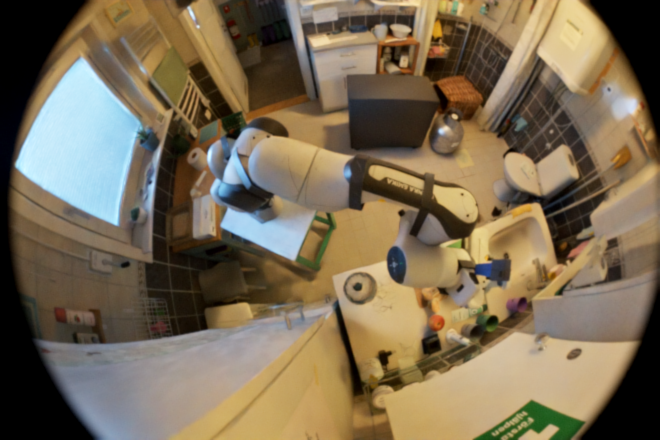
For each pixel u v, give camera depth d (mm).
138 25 528
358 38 1380
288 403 167
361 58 1525
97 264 427
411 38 1463
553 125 1128
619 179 462
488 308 727
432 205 316
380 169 326
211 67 1419
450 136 1629
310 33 1440
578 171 971
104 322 385
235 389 112
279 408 145
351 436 318
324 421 227
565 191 1197
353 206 352
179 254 1094
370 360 691
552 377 116
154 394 73
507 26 1015
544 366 153
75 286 291
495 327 624
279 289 1660
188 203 1053
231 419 84
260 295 1652
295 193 353
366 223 1778
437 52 1644
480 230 446
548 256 750
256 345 280
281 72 2510
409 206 328
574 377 75
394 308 779
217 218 1073
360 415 434
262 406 124
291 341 281
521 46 906
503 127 1789
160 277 862
